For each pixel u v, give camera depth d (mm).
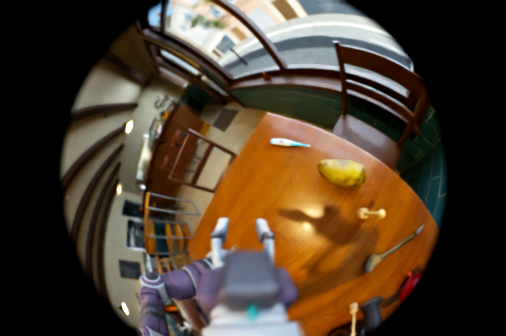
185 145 656
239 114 1893
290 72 623
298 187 251
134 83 1107
